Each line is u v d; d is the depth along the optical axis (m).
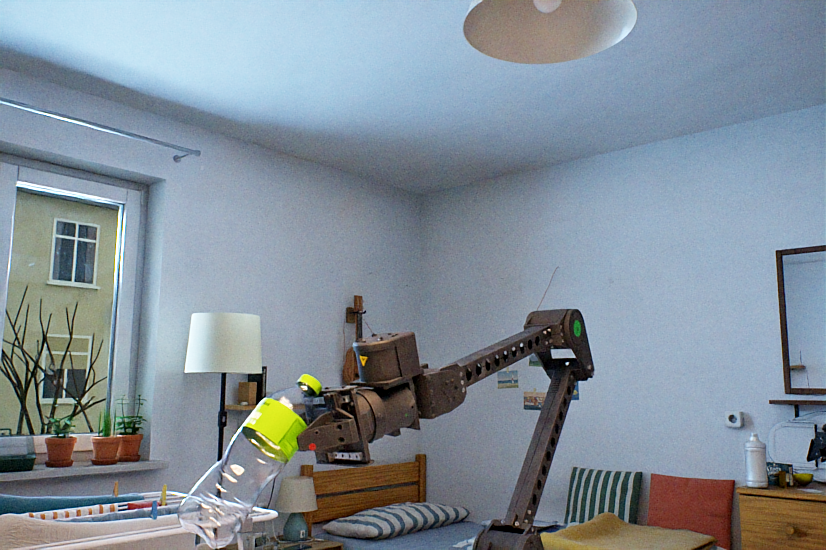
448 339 4.561
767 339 3.322
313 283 4.092
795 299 3.252
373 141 3.823
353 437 0.790
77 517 1.751
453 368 0.973
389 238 4.592
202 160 3.629
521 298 4.235
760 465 2.877
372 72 2.984
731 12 2.488
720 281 3.492
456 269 4.584
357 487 4.123
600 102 3.279
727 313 3.453
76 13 2.528
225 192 3.712
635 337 3.744
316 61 2.887
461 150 3.957
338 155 4.059
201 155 3.627
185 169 3.553
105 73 3.014
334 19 2.556
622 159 3.910
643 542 3.005
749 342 3.372
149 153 3.418
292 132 3.697
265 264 3.857
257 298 3.799
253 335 3.279
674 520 3.356
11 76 2.990
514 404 4.182
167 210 3.460
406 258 4.693
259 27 2.617
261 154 3.905
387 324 4.506
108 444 3.074
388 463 4.400
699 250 3.577
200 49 2.792
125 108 3.350
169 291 3.429
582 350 1.276
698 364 3.515
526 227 4.270
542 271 4.162
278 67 2.944
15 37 2.707
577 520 3.662
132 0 2.440
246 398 3.564
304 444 0.791
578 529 3.064
